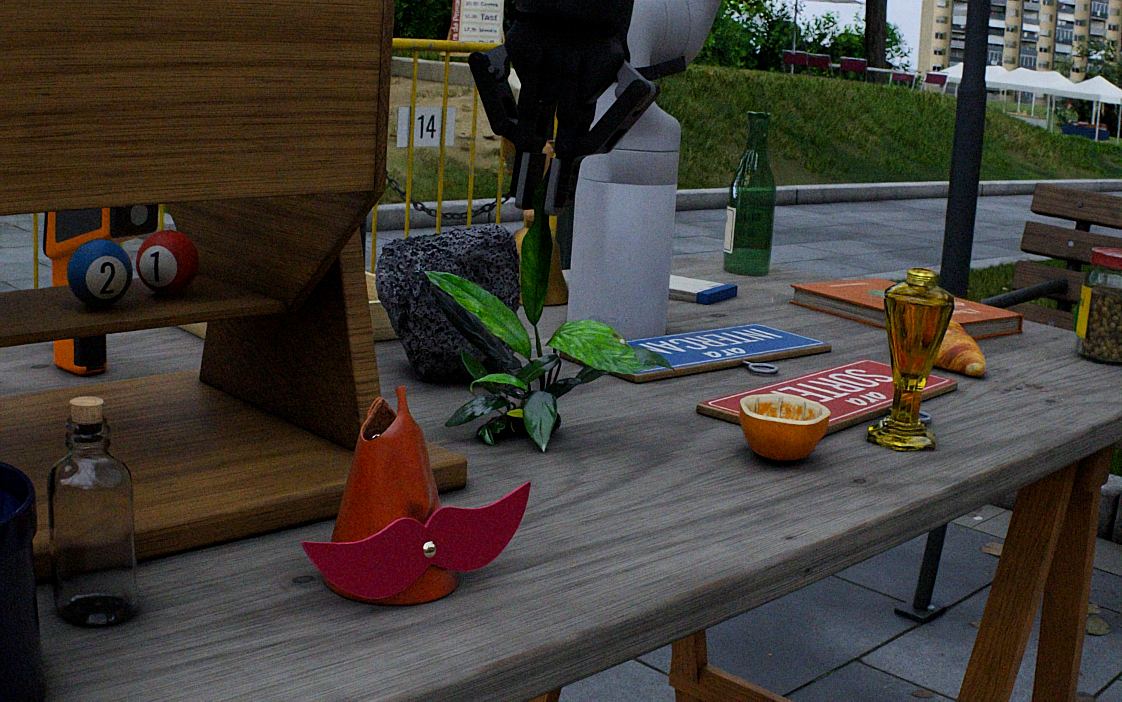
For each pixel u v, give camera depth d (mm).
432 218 7061
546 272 869
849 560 748
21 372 952
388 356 1075
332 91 643
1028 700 2100
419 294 968
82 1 539
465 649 567
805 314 1362
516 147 852
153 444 749
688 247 6930
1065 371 1177
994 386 1102
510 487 781
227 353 857
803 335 1258
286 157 633
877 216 9034
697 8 1145
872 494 804
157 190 587
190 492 676
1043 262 6463
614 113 815
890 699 2104
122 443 746
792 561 703
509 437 878
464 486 778
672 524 736
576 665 593
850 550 746
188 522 643
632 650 620
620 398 993
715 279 1534
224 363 862
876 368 1106
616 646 611
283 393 811
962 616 2448
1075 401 1066
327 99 642
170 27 573
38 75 533
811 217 8654
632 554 689
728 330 1219
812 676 2185
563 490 782
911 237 8049
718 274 1570
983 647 1155
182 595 597
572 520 733
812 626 2387
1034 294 2500
